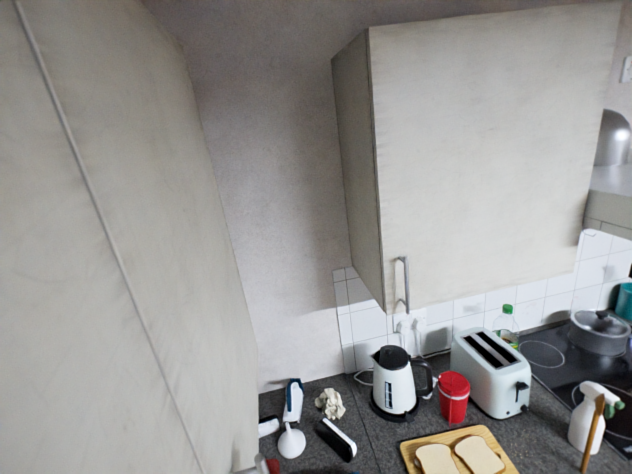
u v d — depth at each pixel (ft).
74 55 0.644
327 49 2.986
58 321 0.462
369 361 4.336
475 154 2.437
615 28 2.303
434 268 2.725
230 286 1.904
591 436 2.681
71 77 0.617
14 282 0.400
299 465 3.263
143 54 1.090
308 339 4.062
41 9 0.563
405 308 2.656
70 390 0.459
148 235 0.841
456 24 2.100
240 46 2.852
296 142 3.219
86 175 0.607
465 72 2.215
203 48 2.807
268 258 3.589
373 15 2.960
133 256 0.733
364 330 4.142
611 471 2.841
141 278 0.753
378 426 3.544
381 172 2.350
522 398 3.352
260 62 2.923
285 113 3.108
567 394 3.572
